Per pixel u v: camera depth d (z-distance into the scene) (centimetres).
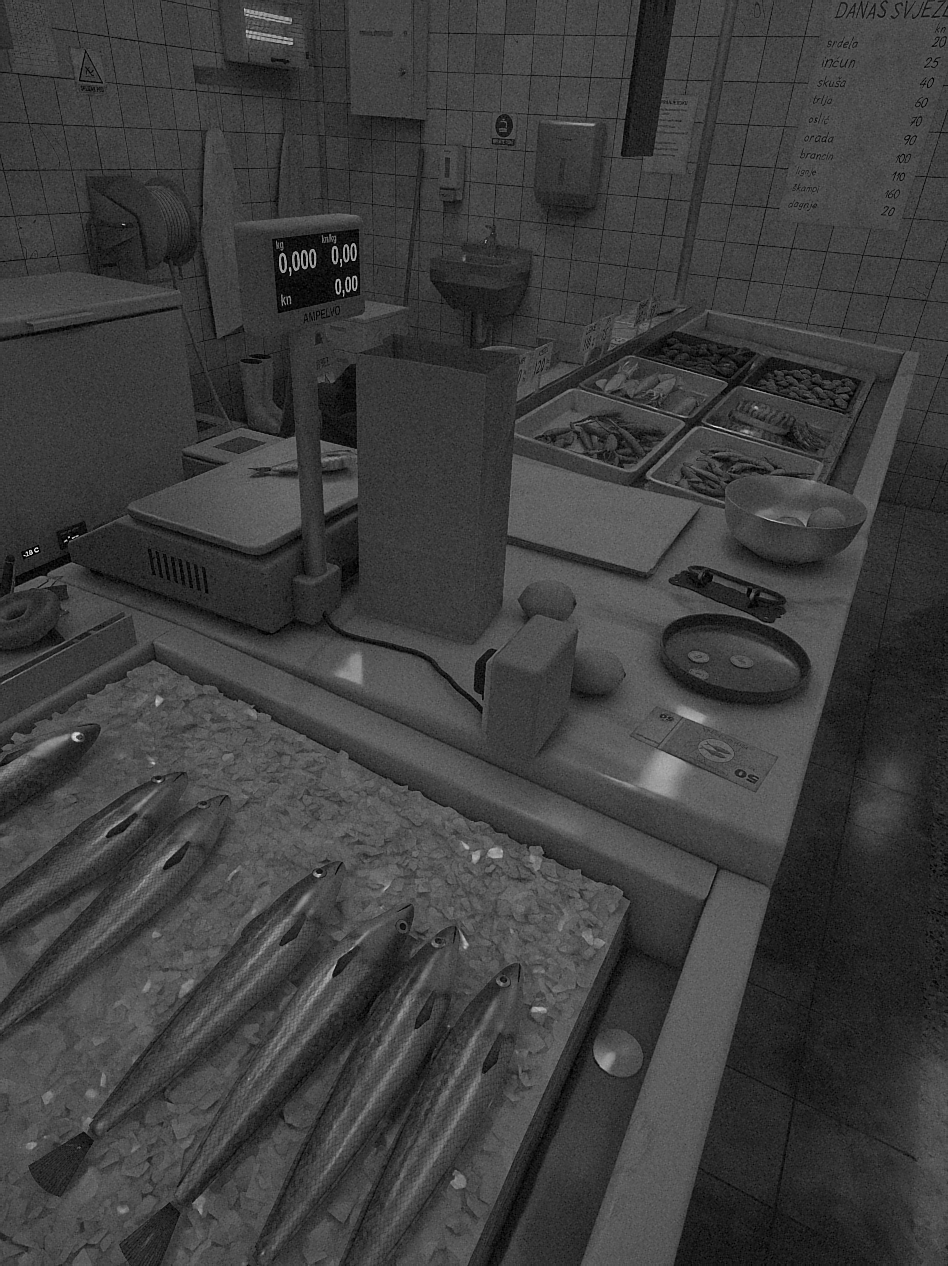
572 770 80.3
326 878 67.7
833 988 168.1
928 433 379.5
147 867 66.5
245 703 90.1
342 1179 53.7
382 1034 58.2
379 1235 49.8
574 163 385.4
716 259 387.5
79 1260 48.7
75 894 67.4
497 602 104.3
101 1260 48.9
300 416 85.9
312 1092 58.0
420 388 85.3
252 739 85.3
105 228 347.3
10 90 305.7
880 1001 166.3
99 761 79.6
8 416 267.1
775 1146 141.4
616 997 75.6
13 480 274.9
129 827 69.8
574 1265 58.0
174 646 94.7
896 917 184.5
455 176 417.5
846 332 376.4
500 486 94.3
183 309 363.7
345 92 434.1
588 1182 62.4
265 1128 55.6
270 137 421.3
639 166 385.2
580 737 84.0
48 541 293.3
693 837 77.0
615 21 364.7
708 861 77.1
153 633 96.5
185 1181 51.0
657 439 177.9
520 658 75.9
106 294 298.0
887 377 278.3
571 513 129.7
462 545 91.8
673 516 130.7
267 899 69.6
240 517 96.7
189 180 385.0
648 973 78.0
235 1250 50.1
